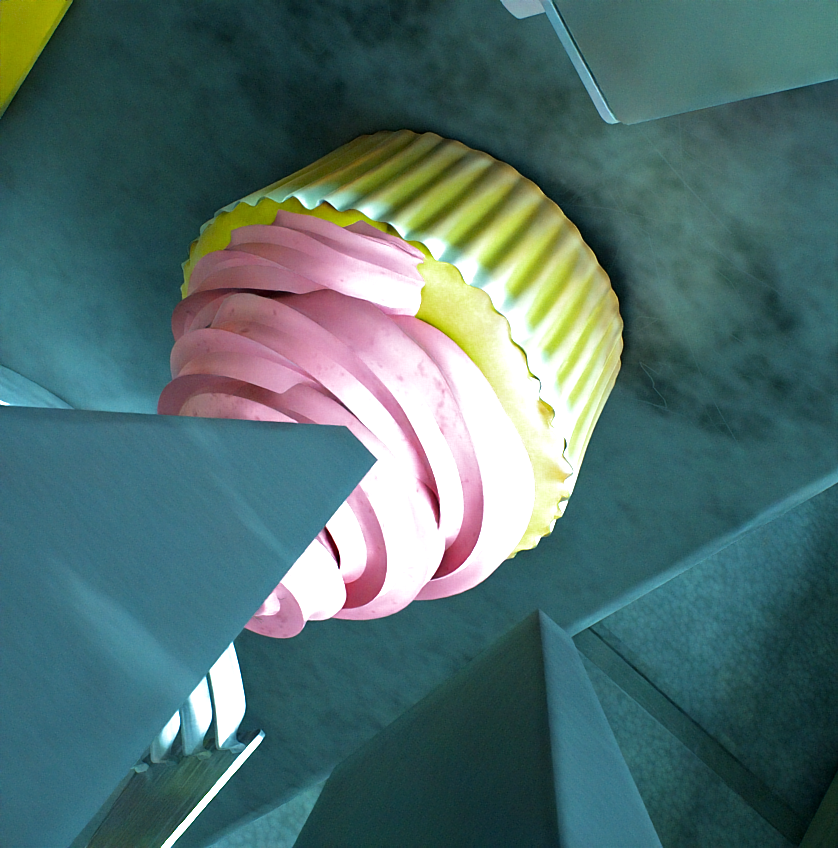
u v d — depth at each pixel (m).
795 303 0.288
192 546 0.051
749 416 0.307
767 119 0.269
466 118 0.296
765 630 0.880
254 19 0.304
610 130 0.284
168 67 0.320
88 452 0.050
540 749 0.060
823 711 0.878
